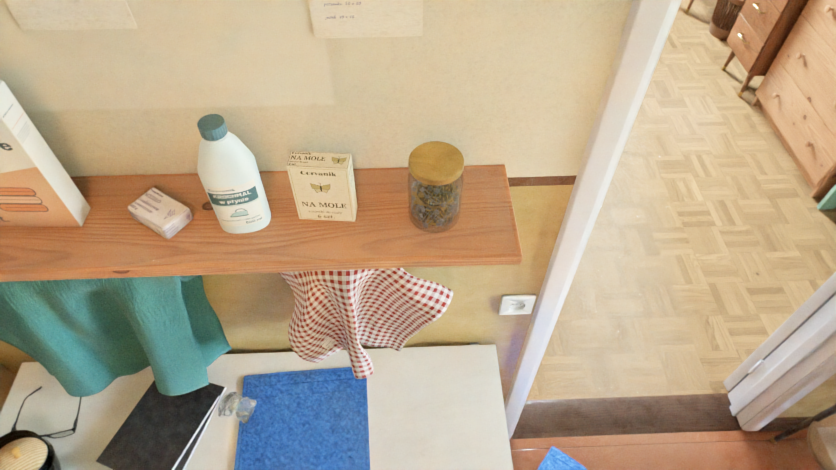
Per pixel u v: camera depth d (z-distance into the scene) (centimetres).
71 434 133.0
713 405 217.3
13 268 85.1
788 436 202.0
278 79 83.5
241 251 87.1
